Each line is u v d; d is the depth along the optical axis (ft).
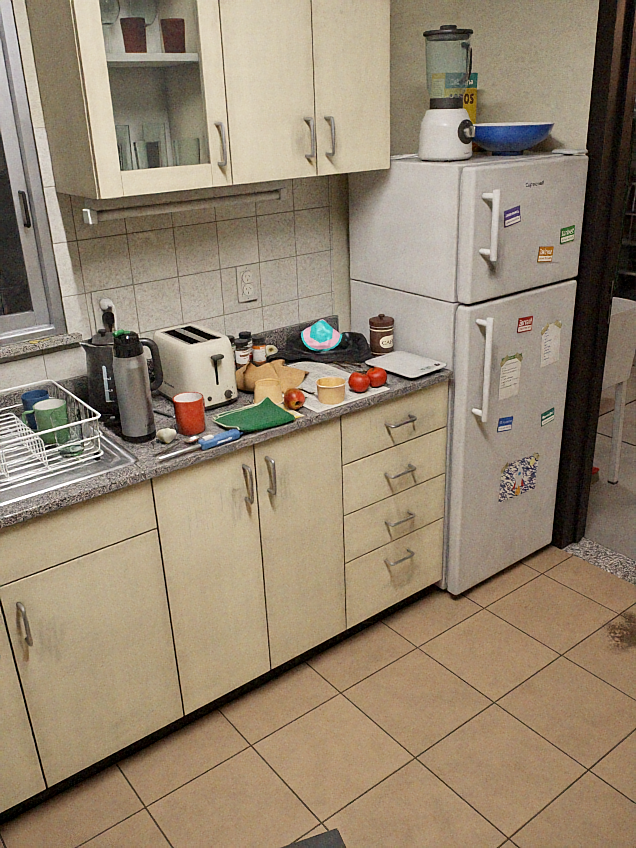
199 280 8.026
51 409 6.244
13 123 6.627
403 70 8.866
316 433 7.093
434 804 6.524
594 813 6.380
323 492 7.378
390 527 8.154
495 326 7.973
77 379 7.441
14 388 6.716
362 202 8.456
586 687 7.746
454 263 7.623
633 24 7.757
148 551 6.324
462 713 7.483
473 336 7.802
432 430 8.107
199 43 6.241
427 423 8.023
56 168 6.689
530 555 10.003
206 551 6.703
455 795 6.601
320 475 7.286
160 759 7.078
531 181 7.648
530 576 9.569
